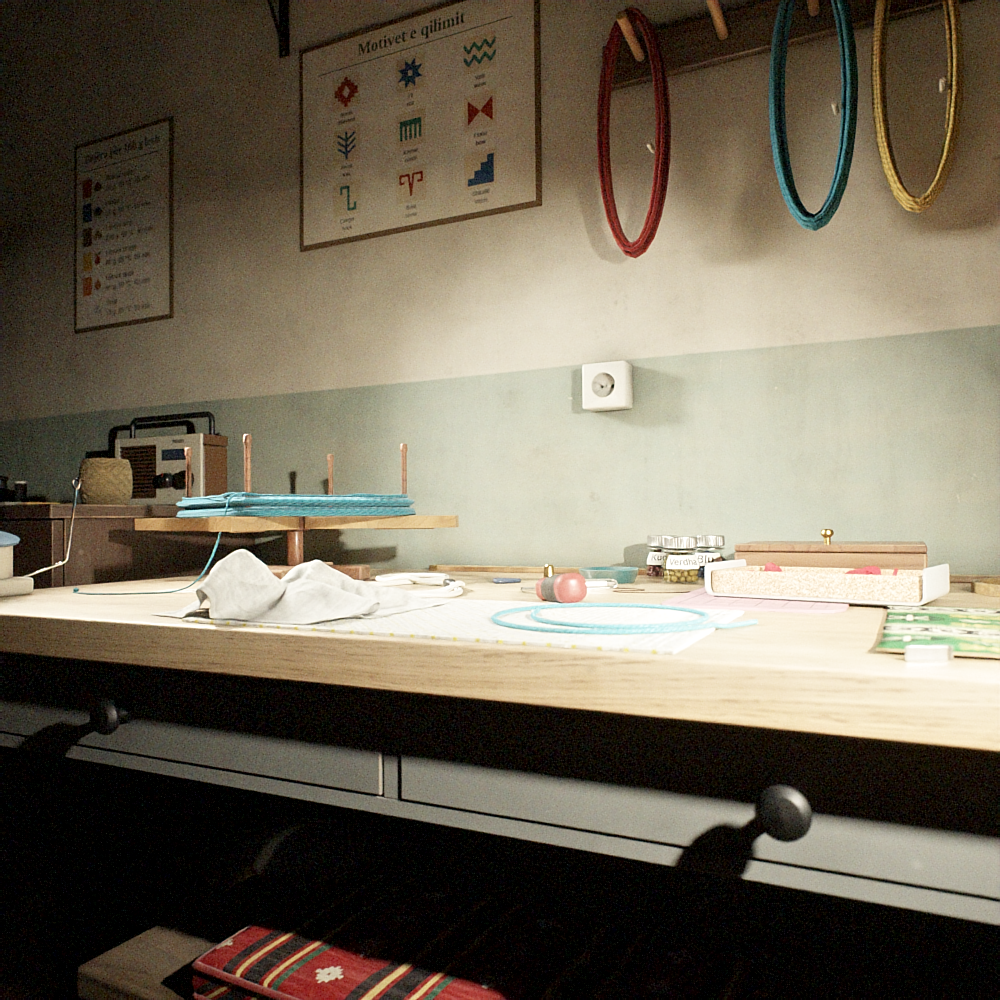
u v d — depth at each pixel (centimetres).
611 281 133.4
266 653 67.2
